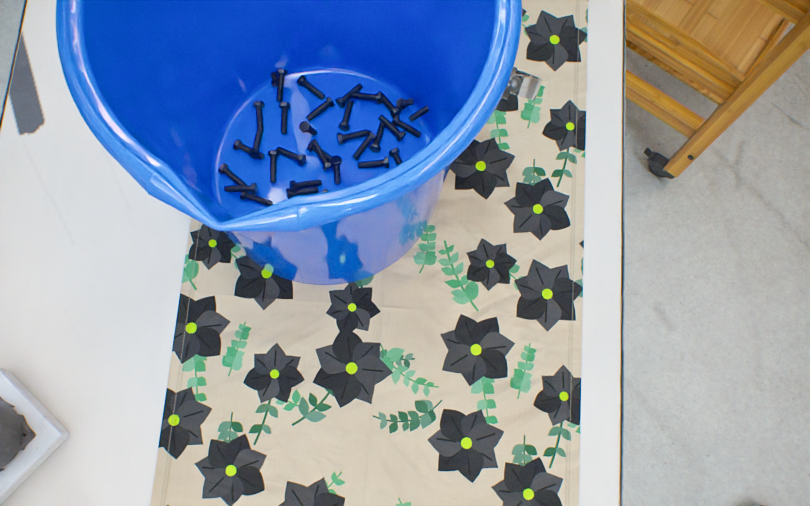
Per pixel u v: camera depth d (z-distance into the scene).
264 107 0.683
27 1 0.719
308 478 0.617
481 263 0.658
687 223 1.439
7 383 0.619
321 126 0.679
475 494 0.614
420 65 0.619
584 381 0.636
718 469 1.335
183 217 0.669
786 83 1.505
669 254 1.425
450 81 0.572
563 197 0.672
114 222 0.668
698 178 1.459
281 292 0.652
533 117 0.689
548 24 0.711
